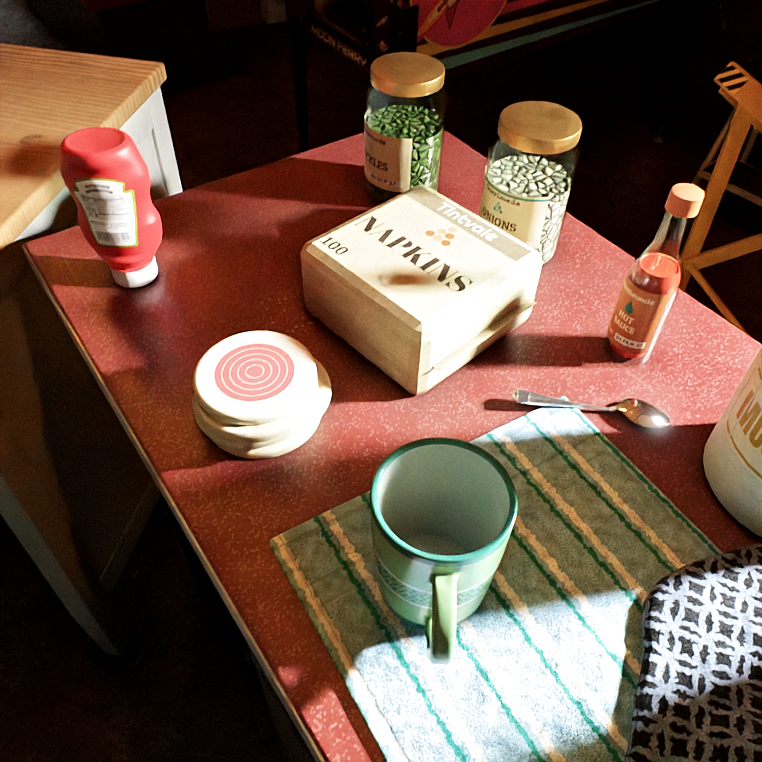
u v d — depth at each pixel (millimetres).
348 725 448
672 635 479
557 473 578
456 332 605
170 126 2786
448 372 638
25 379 942
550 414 621
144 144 1143
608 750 438
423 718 449
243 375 585
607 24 2186
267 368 591
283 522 547
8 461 926
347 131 2789
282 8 1967
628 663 474
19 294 900
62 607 1451
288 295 726
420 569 414
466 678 466
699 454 599
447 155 919
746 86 1072
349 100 2964
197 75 2995
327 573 514
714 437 570
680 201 550
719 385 654
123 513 1288
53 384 1006
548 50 3193
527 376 656
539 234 724
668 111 2680
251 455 581
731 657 470
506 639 484
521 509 555
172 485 567
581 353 678
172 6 2765
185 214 818
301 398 571
